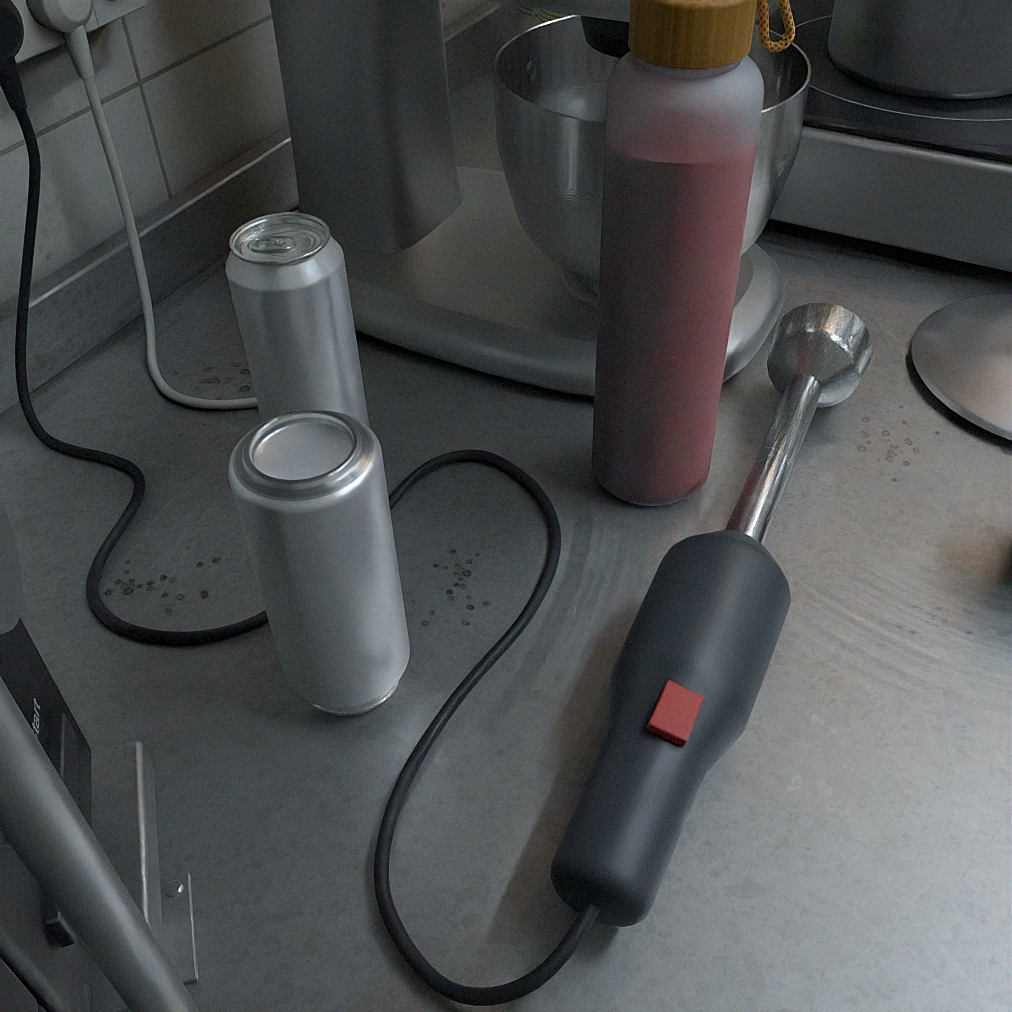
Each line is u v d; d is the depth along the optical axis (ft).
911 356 2.437
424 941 1.454
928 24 2.605
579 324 2.360
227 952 1.453
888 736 1.682
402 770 1.634
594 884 1.349
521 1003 1.390
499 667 1.805
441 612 1.898
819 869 1.519
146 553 2.028
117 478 2.194
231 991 1.413
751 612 1.619
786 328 2.198
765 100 2.362
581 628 1.864
